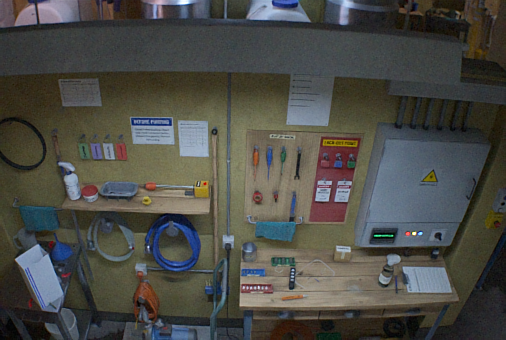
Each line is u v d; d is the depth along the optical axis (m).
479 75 2.061
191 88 2.111
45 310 2.275
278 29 1.012
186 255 2.786
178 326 3.060
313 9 7.841
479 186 2.380
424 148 2.126
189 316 3.177
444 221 2.421
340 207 2.541
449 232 2.475
